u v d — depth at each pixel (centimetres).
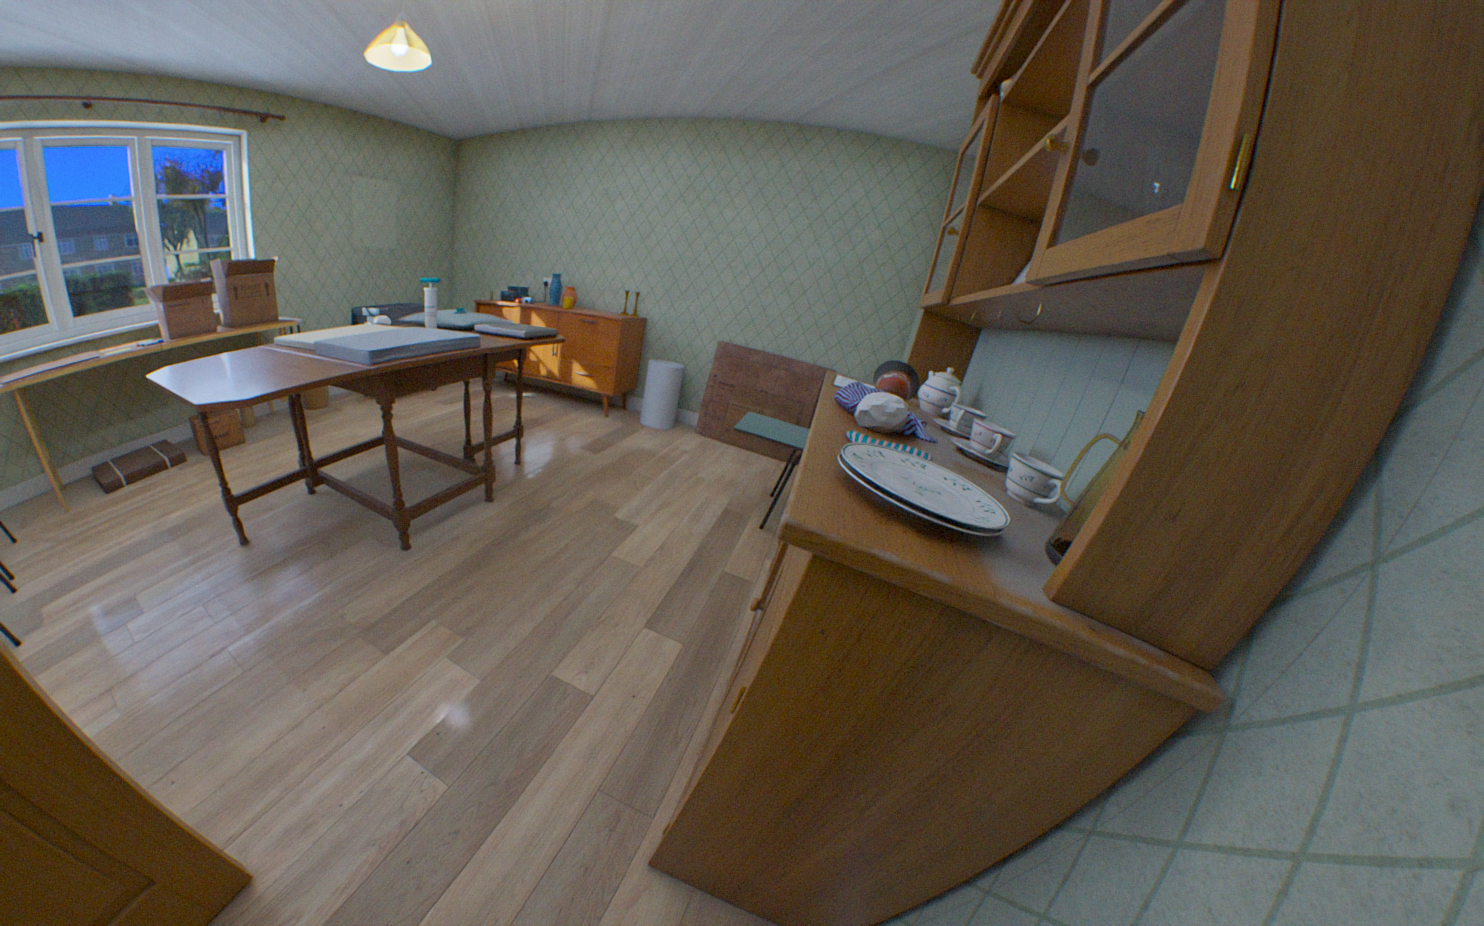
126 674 90.4
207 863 51.9
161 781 71.1
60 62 72.7
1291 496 13.9
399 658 120.3
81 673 84.8
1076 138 27.6
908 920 51.2
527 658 128.4
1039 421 64.7
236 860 63.9
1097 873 25.6
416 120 266.4
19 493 141.4
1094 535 24.4
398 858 74.5
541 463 251.1
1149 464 20.3
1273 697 15.1
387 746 96.2
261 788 78.6
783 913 67.4
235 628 115.9
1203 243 12.9
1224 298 13.3
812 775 47.3
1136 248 19.6
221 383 97.3
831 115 190.8
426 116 259.5
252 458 218.4
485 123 281.1
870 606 35.1
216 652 106.5
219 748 83.1
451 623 135.9
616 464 263.0
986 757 34.7
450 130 295.3
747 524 218.9
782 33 125.6
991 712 32.7
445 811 85.5
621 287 328.2
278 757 86.2
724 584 172.8
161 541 143.3
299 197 234.5
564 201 312.5
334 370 112.2
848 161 213.1
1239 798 15.1
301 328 284.2
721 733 57.4
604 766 101.5
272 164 205.9
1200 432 17.3
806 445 53.2
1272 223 9.2
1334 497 11.5
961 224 76.6
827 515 35.4
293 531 164.5
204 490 182.2
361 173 265.2
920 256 220.8
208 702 92.4
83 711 76.3
